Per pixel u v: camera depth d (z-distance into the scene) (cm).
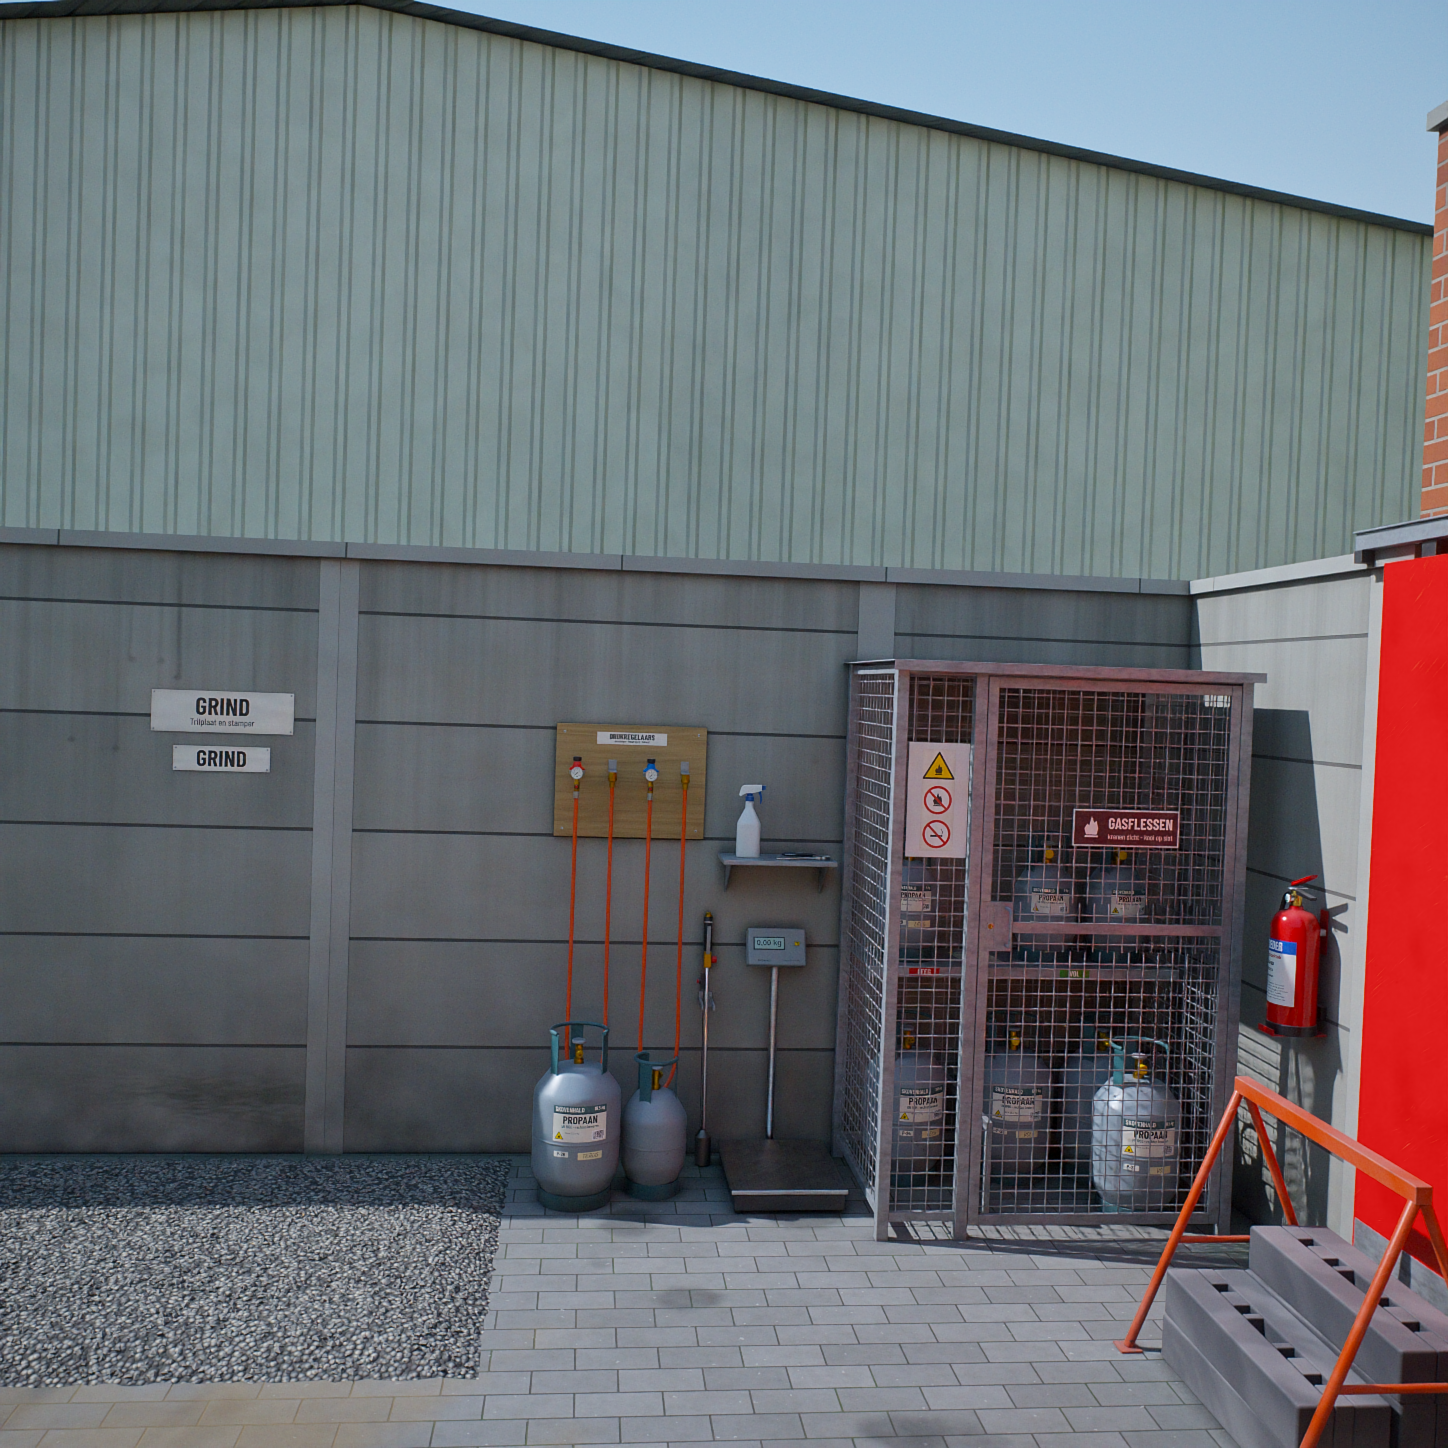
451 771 484.3
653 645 490.6
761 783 496.2
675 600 491.0
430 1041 486.2
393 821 482.7
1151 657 510.4
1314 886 419.4
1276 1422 296.3
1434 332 368.3
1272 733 448.2
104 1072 474.6
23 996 471.1
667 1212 441.0
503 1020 488.7
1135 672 423.1
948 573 498.8
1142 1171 440.7
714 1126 497.9
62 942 471.9
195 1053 477.7
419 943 484.8
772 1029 492.1
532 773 487.3
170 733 473.7
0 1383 321.7
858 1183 456.9
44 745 469.4
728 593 492.9
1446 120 363.8
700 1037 496.5
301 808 479.2
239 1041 479.2
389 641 480.7
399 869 483.3
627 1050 493.8
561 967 490.4
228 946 477.9
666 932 494.1
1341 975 402.9
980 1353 353.9
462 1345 345.1
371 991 483.5
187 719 473.8
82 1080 473.9
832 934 500.6
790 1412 321.7
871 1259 410.1
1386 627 375.4
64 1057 473.1
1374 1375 299.0
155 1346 335.9
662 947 494.1
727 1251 412.2
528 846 487.9
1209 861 453.9
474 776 485.2
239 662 475.5
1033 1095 472.8
